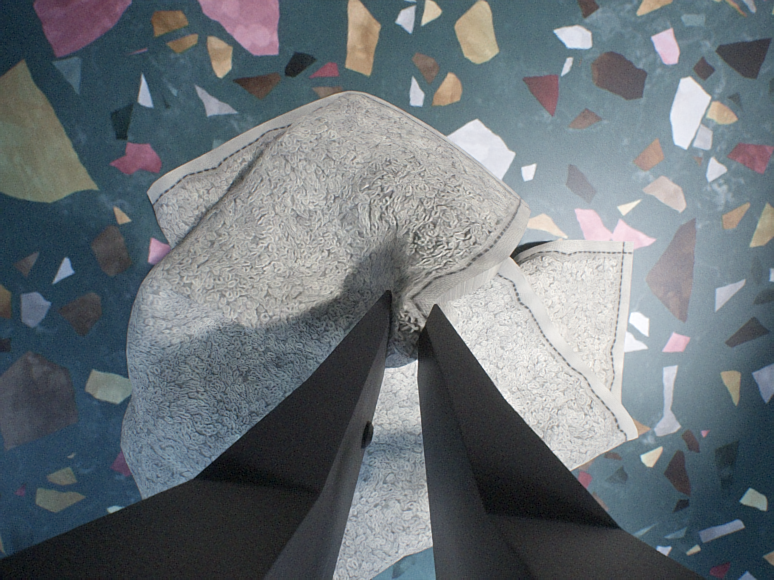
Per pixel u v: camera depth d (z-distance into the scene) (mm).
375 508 126
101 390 153
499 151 154
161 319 110
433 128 152
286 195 111
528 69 152
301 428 54
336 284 106
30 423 152
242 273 104
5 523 155
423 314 79
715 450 172
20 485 154
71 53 141
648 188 159
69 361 151
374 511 126
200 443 114
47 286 148
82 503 156
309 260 108
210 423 114
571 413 142
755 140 160
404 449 130
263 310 101
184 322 115
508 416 59
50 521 156
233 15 143
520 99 153
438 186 102
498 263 85
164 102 145
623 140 157
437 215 93
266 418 55
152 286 105
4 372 150
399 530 126
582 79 154
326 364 67
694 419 170
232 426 115
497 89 152
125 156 145
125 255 149
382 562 126
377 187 103
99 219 147
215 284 102
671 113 157
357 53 147
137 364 114
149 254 149
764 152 161
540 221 158
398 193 101
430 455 76
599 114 155
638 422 168
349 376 64
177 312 112
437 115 151
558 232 159
